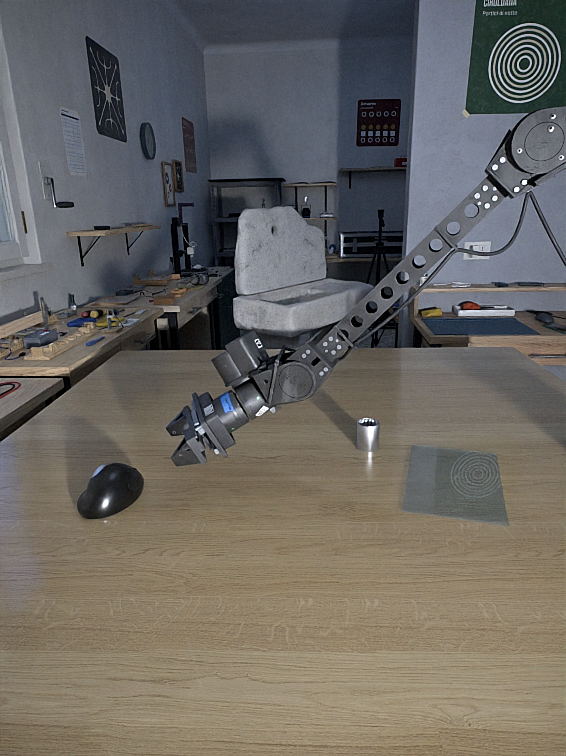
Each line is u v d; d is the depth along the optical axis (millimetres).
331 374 1336
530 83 2144
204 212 5340
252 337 759
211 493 788
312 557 638
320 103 5337
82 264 2619
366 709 443
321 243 2738
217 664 491
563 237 2327
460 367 1369
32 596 584
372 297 668
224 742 419
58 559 646
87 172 2676
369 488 791
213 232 5432
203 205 5294
